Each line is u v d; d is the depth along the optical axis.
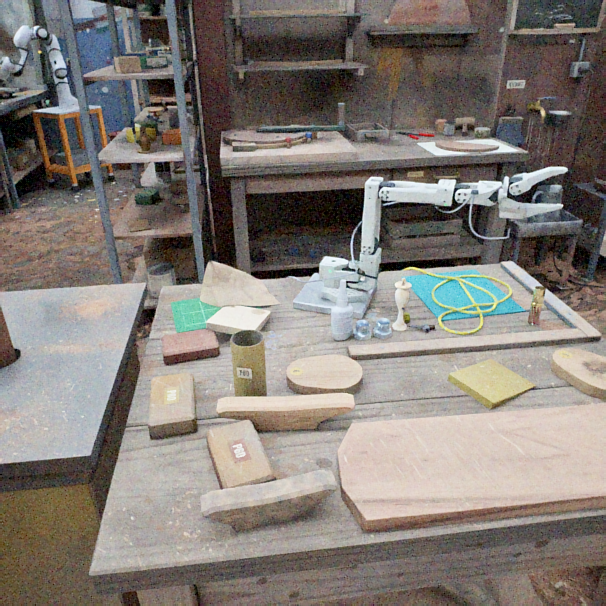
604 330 2.602
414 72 3.033
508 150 2.564
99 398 0.769
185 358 0.912
